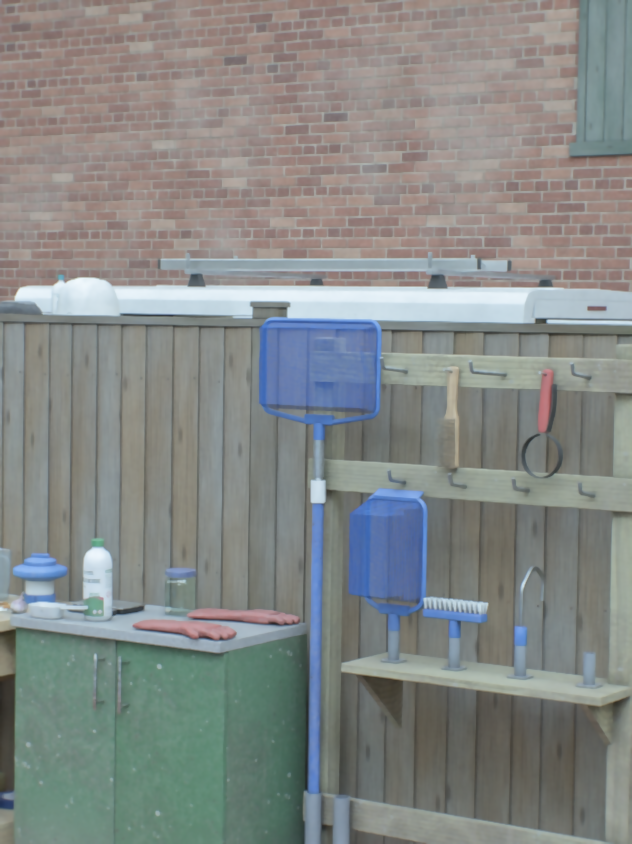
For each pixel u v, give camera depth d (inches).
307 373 232.29
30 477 270.84
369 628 241.92
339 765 245.05
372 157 576.49
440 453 235.54
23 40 647.09
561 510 227.18
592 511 225.08
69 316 265.56
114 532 263.04
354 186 580.33
